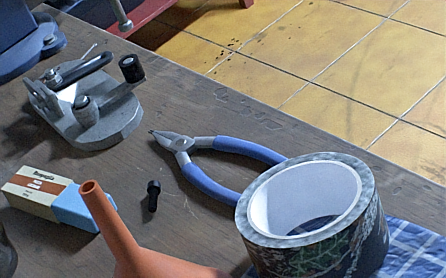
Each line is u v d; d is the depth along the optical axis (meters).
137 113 0.889
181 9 2.990
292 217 0.697
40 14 1.127
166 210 0.774
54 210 0.793
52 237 0.796
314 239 0.599
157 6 2.656
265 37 2.678
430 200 0.679
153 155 0.842
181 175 0.804
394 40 2.450
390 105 2.237
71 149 0.895
